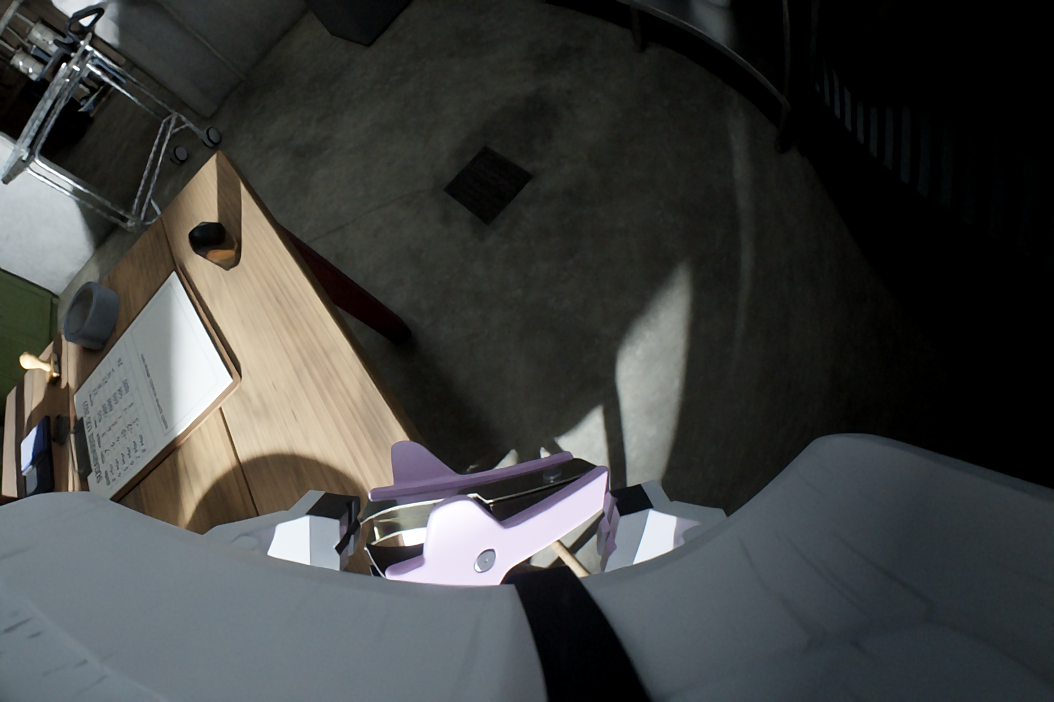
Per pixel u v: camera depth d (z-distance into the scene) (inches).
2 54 191.58
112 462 18.53
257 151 76.92
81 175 163.17
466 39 50.39
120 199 117.11
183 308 20.29
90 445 20.56
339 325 13.71
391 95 57.38
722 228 17.65
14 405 31.78
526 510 2.46
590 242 29.01
